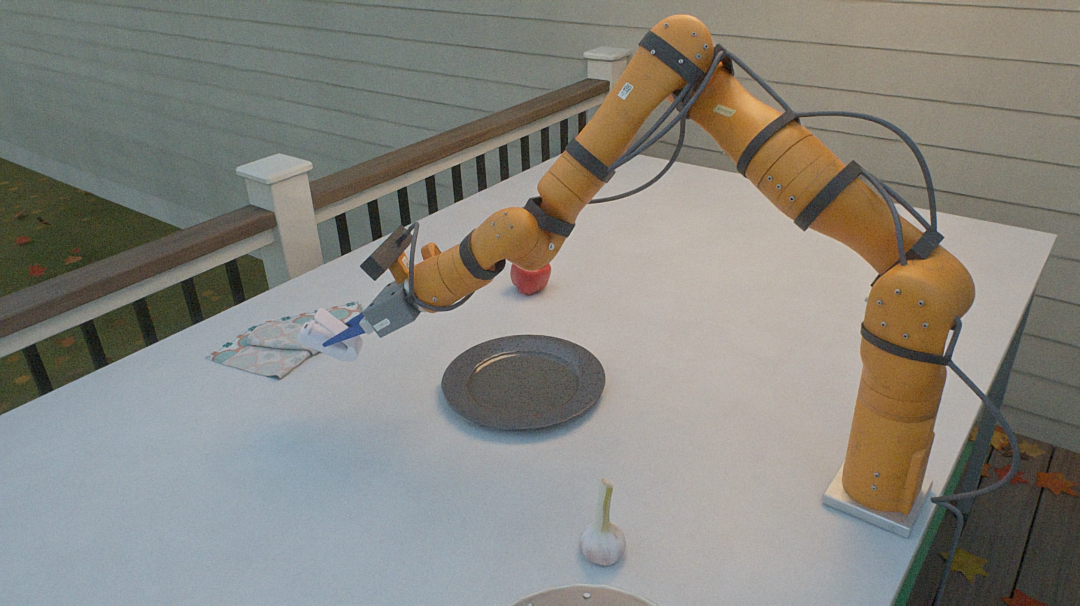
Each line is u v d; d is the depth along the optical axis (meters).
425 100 3.433
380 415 1.250
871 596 0.905
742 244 1.752
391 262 1.083
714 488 1.072
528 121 2.384
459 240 1.835
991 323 1.417
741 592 0.918
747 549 0.975
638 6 2.627
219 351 1.440
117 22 4.810
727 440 1.160
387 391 1.307
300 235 1.808
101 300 1.506
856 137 2.360
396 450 1.172
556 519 1.033
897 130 0.873
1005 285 1.538
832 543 0.978
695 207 1.953
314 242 1.845
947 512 2.134
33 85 5.985
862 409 0.968
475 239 1.060
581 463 1.129
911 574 1.663
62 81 5.634
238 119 4.410
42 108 6.047
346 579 0.959
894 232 0.925
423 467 1.135
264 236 1.764
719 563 0.957
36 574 0.987
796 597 0.908
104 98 5.324
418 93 3.435
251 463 1.159
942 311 0.850
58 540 1.037
